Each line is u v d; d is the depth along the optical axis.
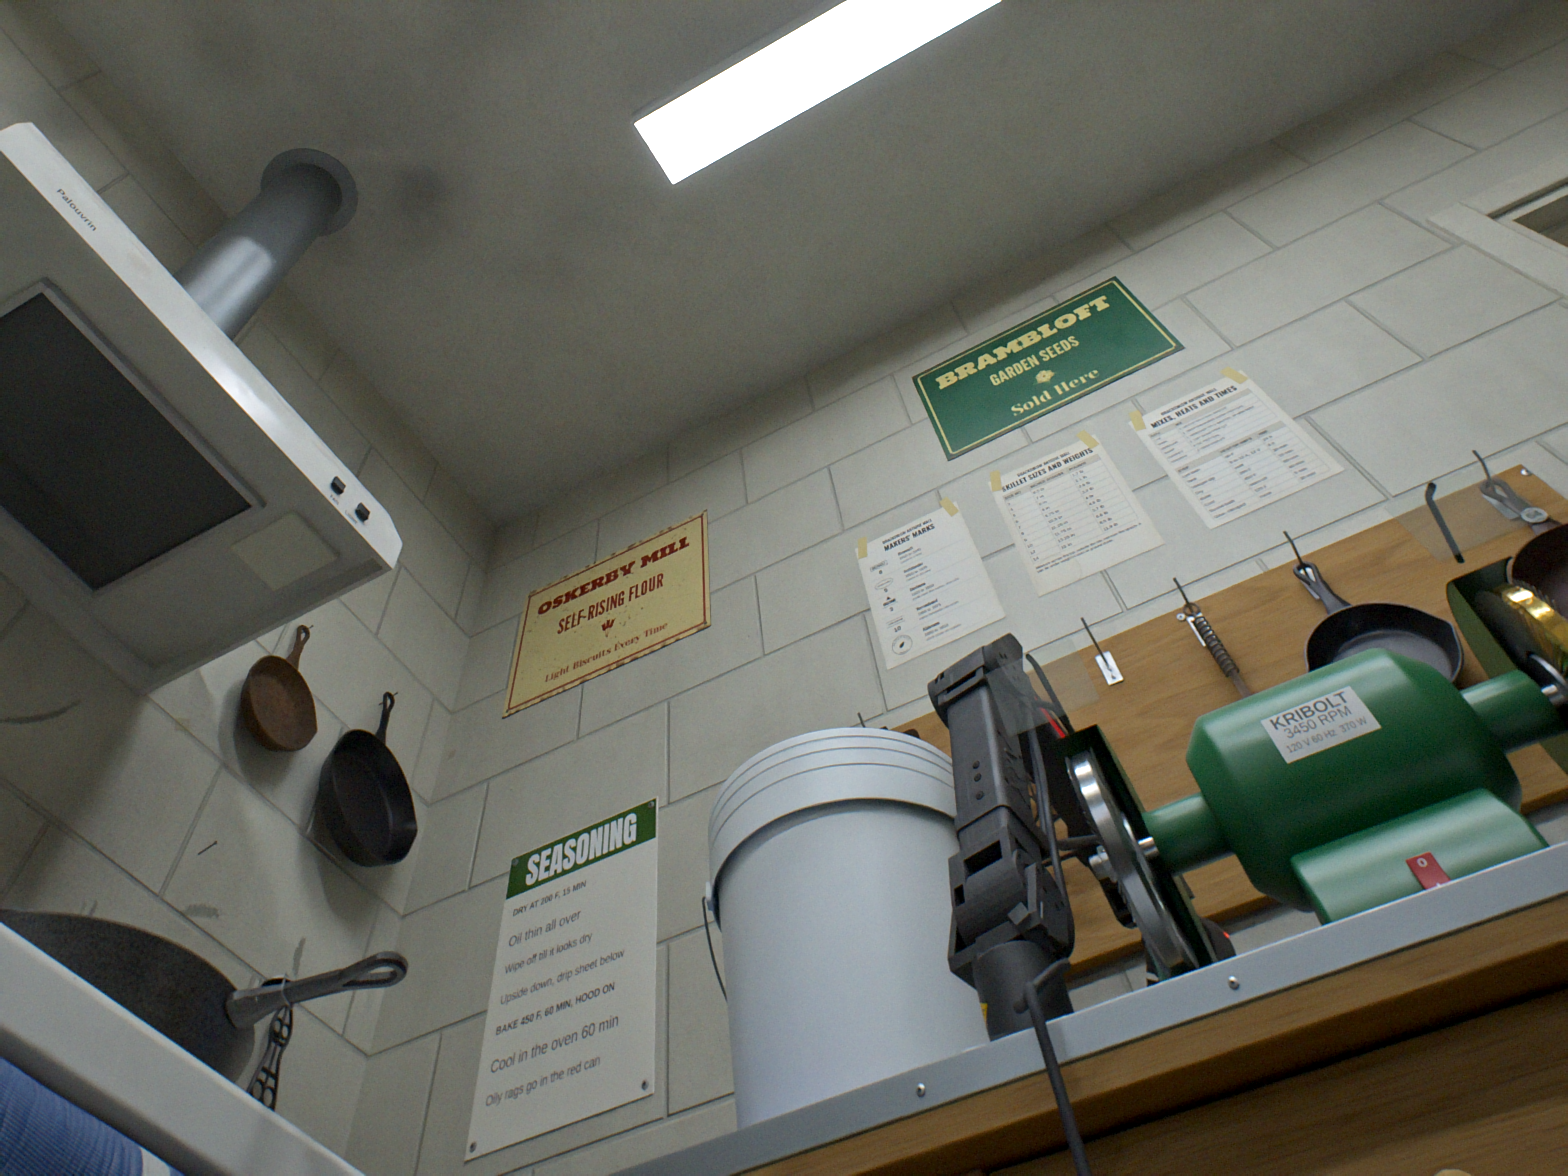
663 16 2.033
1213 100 2.133
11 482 1.314
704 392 2.407
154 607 1.417
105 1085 0.539
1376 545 1.289
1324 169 1.992
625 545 2.204
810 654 1.667
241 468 1.323
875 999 0.784
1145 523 1.527
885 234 2.245
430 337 2.328
